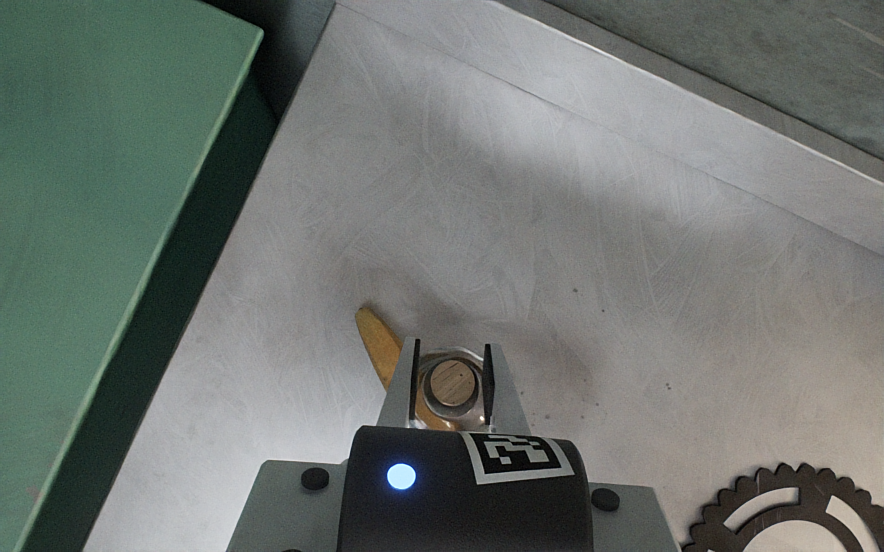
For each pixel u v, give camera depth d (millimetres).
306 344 392
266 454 388
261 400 389
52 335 367
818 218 402
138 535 382
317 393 391
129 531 382
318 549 141
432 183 401
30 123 371
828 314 411
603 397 401
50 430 364
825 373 409
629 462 400
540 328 401
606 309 403
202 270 498
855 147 334
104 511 381
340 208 397
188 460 385
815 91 310
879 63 272
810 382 408
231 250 392
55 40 374
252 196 394
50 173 371
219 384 388
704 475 402
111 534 381
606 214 406
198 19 379
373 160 400
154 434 385
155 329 453
